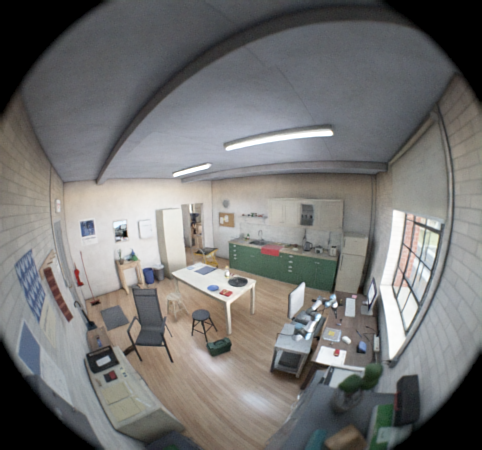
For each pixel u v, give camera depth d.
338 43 0.225
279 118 1.154
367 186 3.078
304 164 2.697
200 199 5.543
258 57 0.381
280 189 4.428
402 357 0.515
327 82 0.584
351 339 1.248
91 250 2.747
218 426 0.770
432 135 0.443
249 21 0.247
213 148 2.019
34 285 0.388
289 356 1.627
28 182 0.413
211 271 3.215
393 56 0.192
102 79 0.359
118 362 0.826
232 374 1.569
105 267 3.056
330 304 1.503
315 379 0.905
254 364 1.745
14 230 0.243
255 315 2.900
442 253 0.465
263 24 0.251
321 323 1.944
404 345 0.577
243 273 4.820
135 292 1.909
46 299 0.513
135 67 0.390
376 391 0.542
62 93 0.254
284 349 1.447
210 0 0.129
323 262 3.461
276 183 4.467
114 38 0.158
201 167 3.016
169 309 2.719
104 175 2.068
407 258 1.339
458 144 0.213
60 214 1.719
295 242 4.395
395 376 0.449
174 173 3.508
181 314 2.827
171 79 0.563
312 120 1.115
